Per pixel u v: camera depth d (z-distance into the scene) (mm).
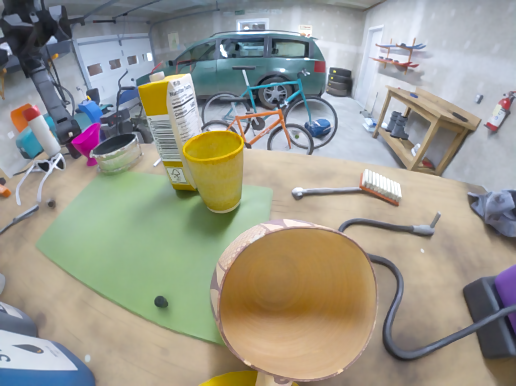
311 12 3556
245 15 3914
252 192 310
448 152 1316
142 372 114
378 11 2461
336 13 3412
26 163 1886
